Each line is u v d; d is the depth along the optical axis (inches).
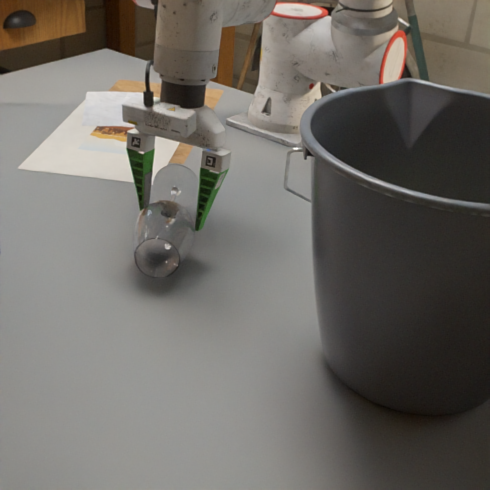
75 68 68.04
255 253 41.67
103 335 34.58
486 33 103.24
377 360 29.37
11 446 28.33
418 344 27.95
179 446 28.88
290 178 50.31
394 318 27.68
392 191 24.45
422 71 95.35
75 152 51.82
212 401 31.18
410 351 28.29
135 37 121.62
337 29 50.57
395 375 29.37
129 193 47.09
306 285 39.18
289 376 32.84
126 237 42.38
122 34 113.58
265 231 43.88
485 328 27.24
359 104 33.16
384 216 25.64
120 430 29.43
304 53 52.83
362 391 31.15
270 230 44.01
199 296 37.76
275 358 33.86
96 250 40.99
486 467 28.74
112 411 30.32
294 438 29.60
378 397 30.72
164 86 36.87
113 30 113.80
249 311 36.89
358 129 33.62
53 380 31.71
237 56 133.06
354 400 31.71
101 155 51.62
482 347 27.90
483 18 102.75
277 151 54.11
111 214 44.60
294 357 33.99
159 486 27.11
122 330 34.99
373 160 34.69
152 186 48.11
